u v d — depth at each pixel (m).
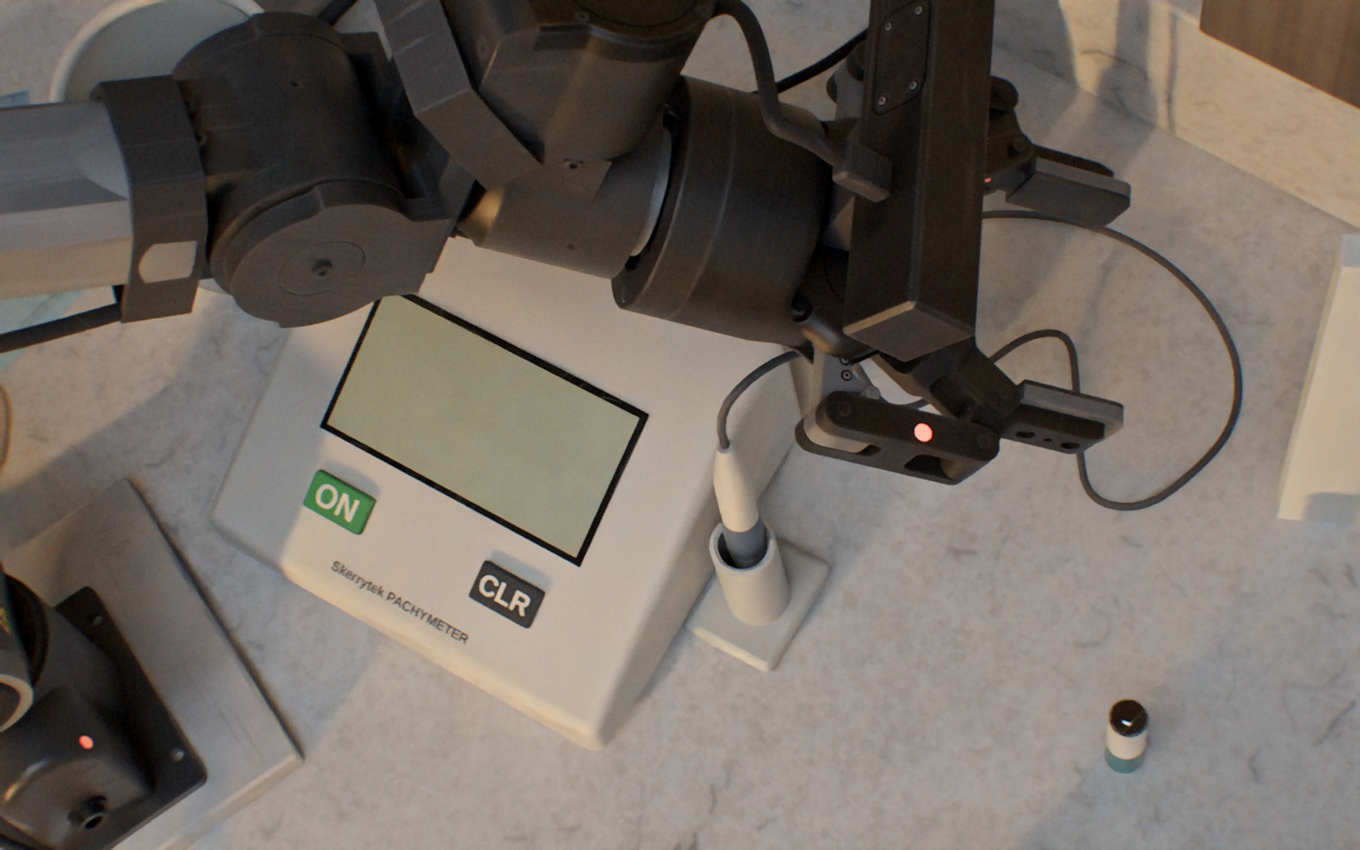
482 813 0.900
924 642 0.903
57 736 0.840
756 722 0.899
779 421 0.905
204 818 0.900
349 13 1.061
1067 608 0.901
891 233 0.655
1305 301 0.940
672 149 0.720
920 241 0.646
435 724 0.917
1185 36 0.909
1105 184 0.771
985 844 0.868
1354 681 0.874
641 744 0.902
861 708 0.896
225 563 0.958
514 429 0.889
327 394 0.917
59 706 0.849
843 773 0.887
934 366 0.731
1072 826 0.867
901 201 0.656
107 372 1.002
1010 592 0.907
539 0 0.626
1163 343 0.941
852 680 0.901
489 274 0.898
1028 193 0.775
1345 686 0.874
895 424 0.711
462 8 0.636
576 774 0.901
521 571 0.886
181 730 0.916
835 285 0.722
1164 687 0.883
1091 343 0.945
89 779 0.858
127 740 0.906
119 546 0.952
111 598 0.943
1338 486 0.868
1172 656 0.888
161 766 0.905
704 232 0.692
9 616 0.838
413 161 0.696
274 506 0.923
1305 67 0.294
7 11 1.088
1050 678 0.891
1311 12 0.284
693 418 0.866
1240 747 0.870
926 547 0.919
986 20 0.688
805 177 0.700
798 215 0.698
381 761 0.914
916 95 0.666
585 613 0.877
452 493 0.896
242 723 0.913
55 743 0.838
